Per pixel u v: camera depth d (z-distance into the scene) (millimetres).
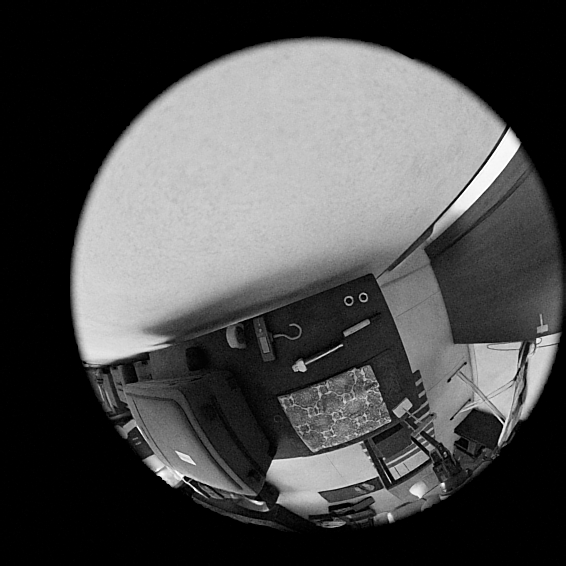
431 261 1260
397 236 344
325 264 349
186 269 158
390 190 171
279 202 139
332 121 69
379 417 334
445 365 999
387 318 438
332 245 274
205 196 91
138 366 377
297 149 89
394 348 411
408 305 1171
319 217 186
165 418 124
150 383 195
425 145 95
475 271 749
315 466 719
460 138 69
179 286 179
